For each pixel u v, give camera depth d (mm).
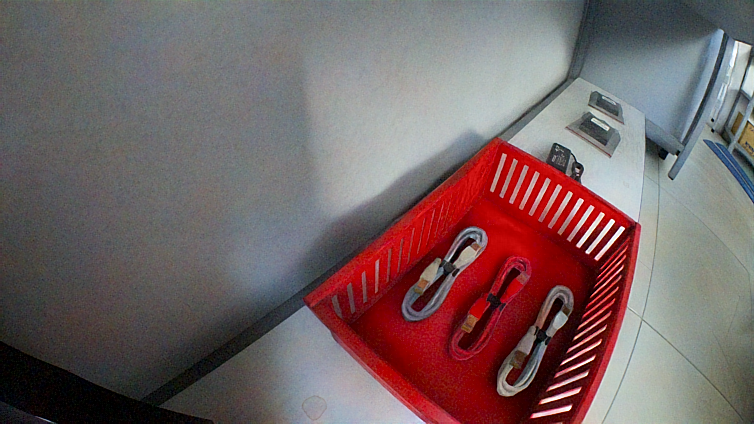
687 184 650
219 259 239
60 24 66
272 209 254
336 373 250
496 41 364
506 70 440
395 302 298
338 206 322
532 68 533
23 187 86
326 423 215
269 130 208
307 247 323
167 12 110
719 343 258
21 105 68
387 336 273
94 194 130
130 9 93
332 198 307
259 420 213
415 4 227
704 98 473
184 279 219
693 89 502
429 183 457
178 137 159
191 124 161
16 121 69
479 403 218
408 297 289
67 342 141
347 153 284
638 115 652
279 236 280
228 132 184
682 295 384
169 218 182
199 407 215
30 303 105
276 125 209
